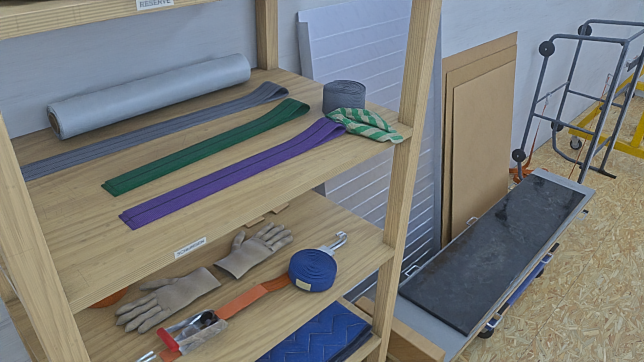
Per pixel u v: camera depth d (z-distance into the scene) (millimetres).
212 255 1229
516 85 3007
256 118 1095
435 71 2021
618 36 4565
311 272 1128
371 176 1882
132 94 1035
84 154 926
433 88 2056
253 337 1011
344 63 1619
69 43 998
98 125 1000
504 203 2591
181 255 715
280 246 1250
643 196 3342
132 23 1081
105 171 881
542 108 3603
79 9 475
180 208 788
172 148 963
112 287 645
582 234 2945
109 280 642
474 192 2723
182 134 1017
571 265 2695
